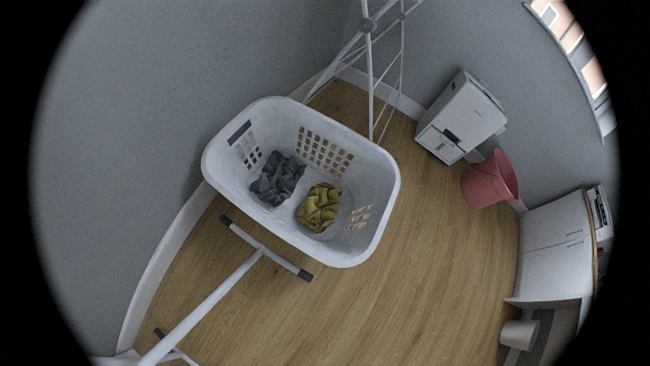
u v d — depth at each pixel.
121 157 0.190
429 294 0.573
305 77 0.780
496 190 0.608
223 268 0.507
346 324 0.491
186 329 0.169
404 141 0.912
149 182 0.292
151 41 0.136
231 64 0.358
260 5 0.283
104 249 0.166
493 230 0.779
